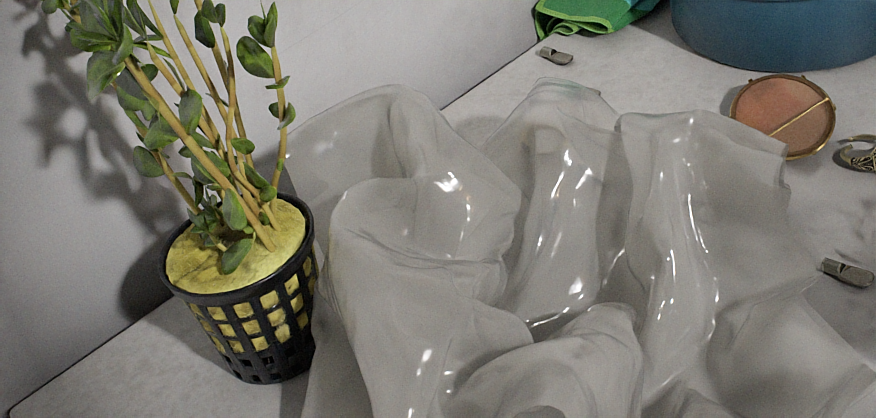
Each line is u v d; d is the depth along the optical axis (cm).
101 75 28.3
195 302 33.4
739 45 47.3
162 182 40.9
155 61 30.5
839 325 34.6
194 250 35.1
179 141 40.9
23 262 37.6
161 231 41.5
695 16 48.5
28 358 38.7
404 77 48.8
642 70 49.3
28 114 36.3
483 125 47.5
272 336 34.8
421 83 49.7
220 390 36.4
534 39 54.9
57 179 37.7
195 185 34.2
